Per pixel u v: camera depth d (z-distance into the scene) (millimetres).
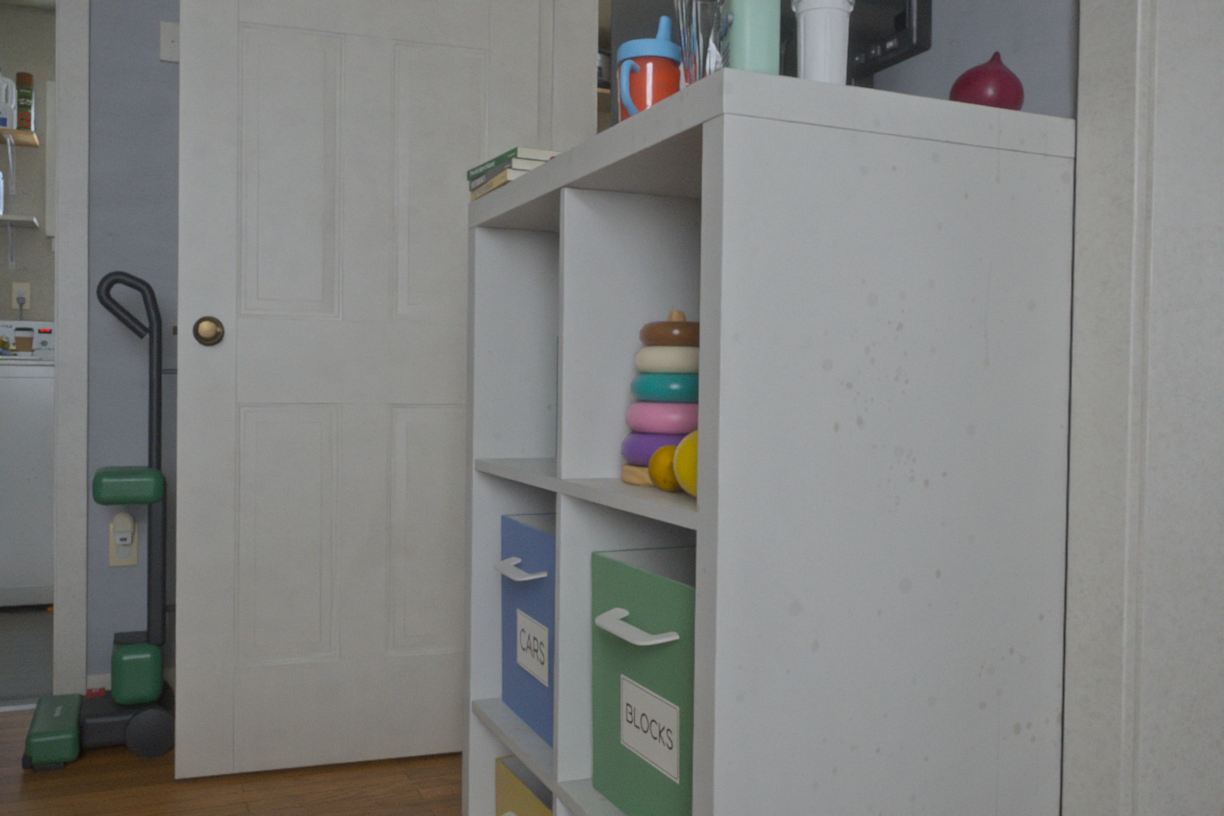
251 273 2290
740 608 909
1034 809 1047
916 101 971
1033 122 1026
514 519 1567
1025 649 1038
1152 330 986
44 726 2363
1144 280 991
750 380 908
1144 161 985
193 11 2238
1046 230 1036
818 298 933
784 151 916
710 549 910
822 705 945
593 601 1225
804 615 935
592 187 1238
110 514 2777
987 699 1020
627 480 1186
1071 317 1068
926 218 978
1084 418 1033
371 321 2369
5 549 3864
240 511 2297
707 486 915
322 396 2339
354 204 2351
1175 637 1007
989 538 1017
